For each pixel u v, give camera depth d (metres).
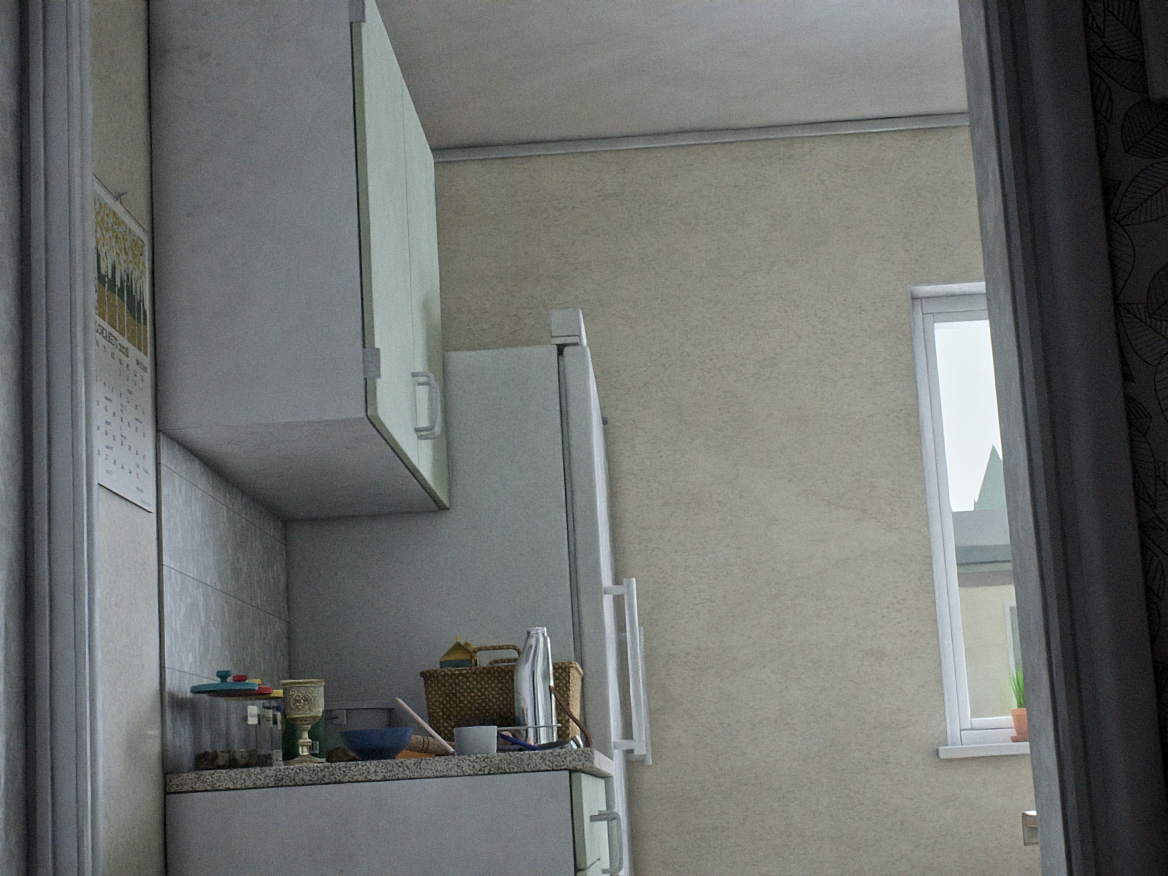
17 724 2.427
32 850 2.439
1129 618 1.422
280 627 3.799
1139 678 1.415
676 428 5.166
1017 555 1.523
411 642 3.876
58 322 2.553
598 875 3.222
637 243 5.257
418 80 4.807
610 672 3.982
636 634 3.896
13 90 2.574
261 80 3.053
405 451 3.268
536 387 3.953
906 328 5.186
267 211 3.016
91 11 2.758
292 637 3.888
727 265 5.236
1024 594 1.505
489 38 4.572
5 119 2.533
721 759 5.015
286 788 2.865
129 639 2.743
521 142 5.297
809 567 5.089
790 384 5.173
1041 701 1.465
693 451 5.154
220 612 3.290
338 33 3.061
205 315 2.992
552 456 3.927
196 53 3.065
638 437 5.167
